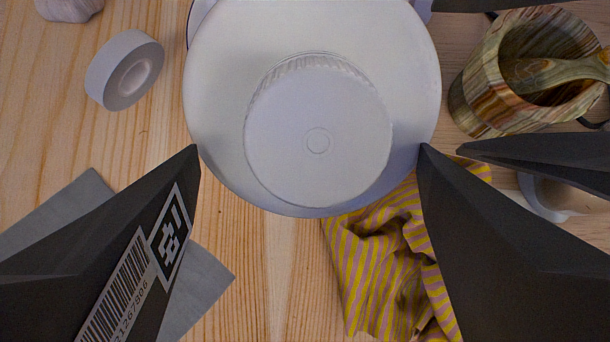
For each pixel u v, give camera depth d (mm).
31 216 391
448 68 461
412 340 398
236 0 111
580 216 440
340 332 395
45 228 390
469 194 97
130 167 409
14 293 60
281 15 109
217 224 405
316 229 412
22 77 418
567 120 350
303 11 109
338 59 97
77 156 407
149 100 423
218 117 118
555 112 350
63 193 397
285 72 88
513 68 373
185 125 421
